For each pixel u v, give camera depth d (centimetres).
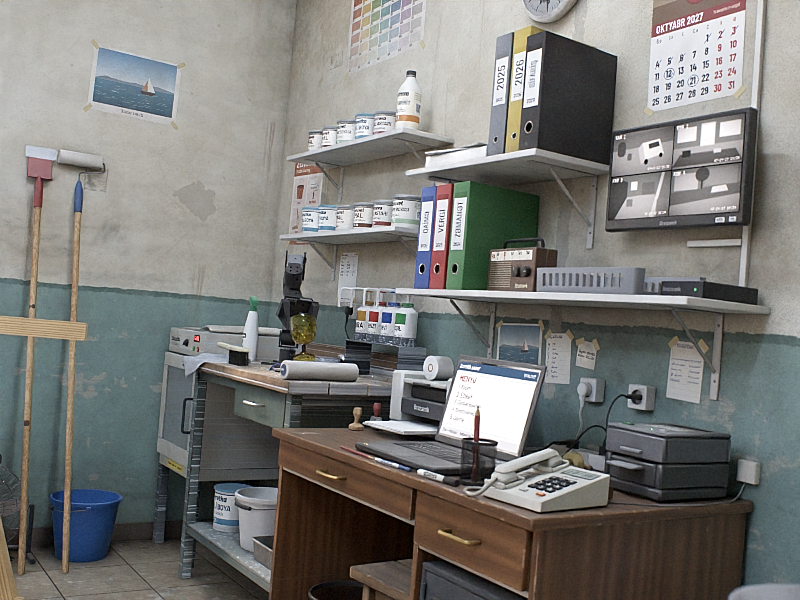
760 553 199.8
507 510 170.4
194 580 348.3
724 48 219.8
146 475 401.6
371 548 277.1
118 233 392.2
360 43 378.3
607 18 255.3
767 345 203.0
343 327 369.8
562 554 170.0
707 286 192.6
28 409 348.2
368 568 231.5
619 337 241.4
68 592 320.6
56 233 377.7
